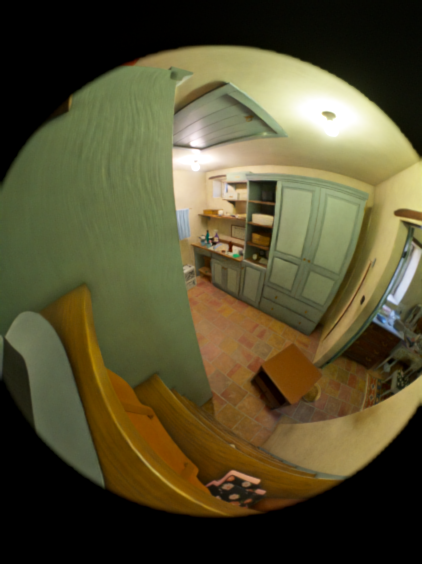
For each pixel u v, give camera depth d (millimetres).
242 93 190
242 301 2668
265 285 2104
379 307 643
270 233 2021
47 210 65
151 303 272
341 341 1031
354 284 1207
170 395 304
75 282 138
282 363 1072
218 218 2742
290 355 1129
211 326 2179
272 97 184
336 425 250
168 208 218
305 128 375
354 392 839
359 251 1193
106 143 82
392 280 534
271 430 825
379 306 648
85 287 143
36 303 80
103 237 155
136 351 278
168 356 381
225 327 2159
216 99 256
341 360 1358
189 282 2952
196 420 245
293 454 279
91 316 118
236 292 2619
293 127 415
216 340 1956
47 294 98
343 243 1057
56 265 105
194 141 818
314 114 201
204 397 1006
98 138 67
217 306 2566
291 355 1127
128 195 156
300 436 422
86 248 139
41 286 87
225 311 2457
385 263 531
